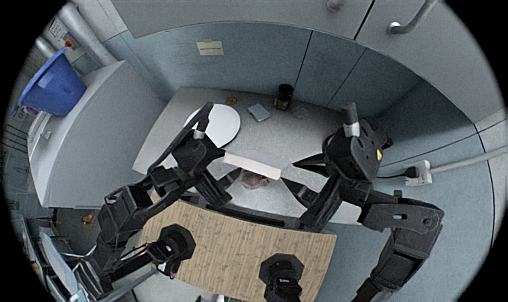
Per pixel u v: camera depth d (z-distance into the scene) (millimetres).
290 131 561
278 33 318
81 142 273
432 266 109
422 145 271
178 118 594
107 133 381
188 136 133
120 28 255
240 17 126
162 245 392
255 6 107
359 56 304
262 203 459
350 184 122
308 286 411
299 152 527
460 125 131
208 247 487
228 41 377
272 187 479
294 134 556
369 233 407
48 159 174
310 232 510
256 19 127
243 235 511
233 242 499
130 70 377
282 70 474
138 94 475
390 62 266
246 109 589
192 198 1315
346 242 519
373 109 506
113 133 410
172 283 940
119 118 420
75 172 259
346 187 125
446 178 170
